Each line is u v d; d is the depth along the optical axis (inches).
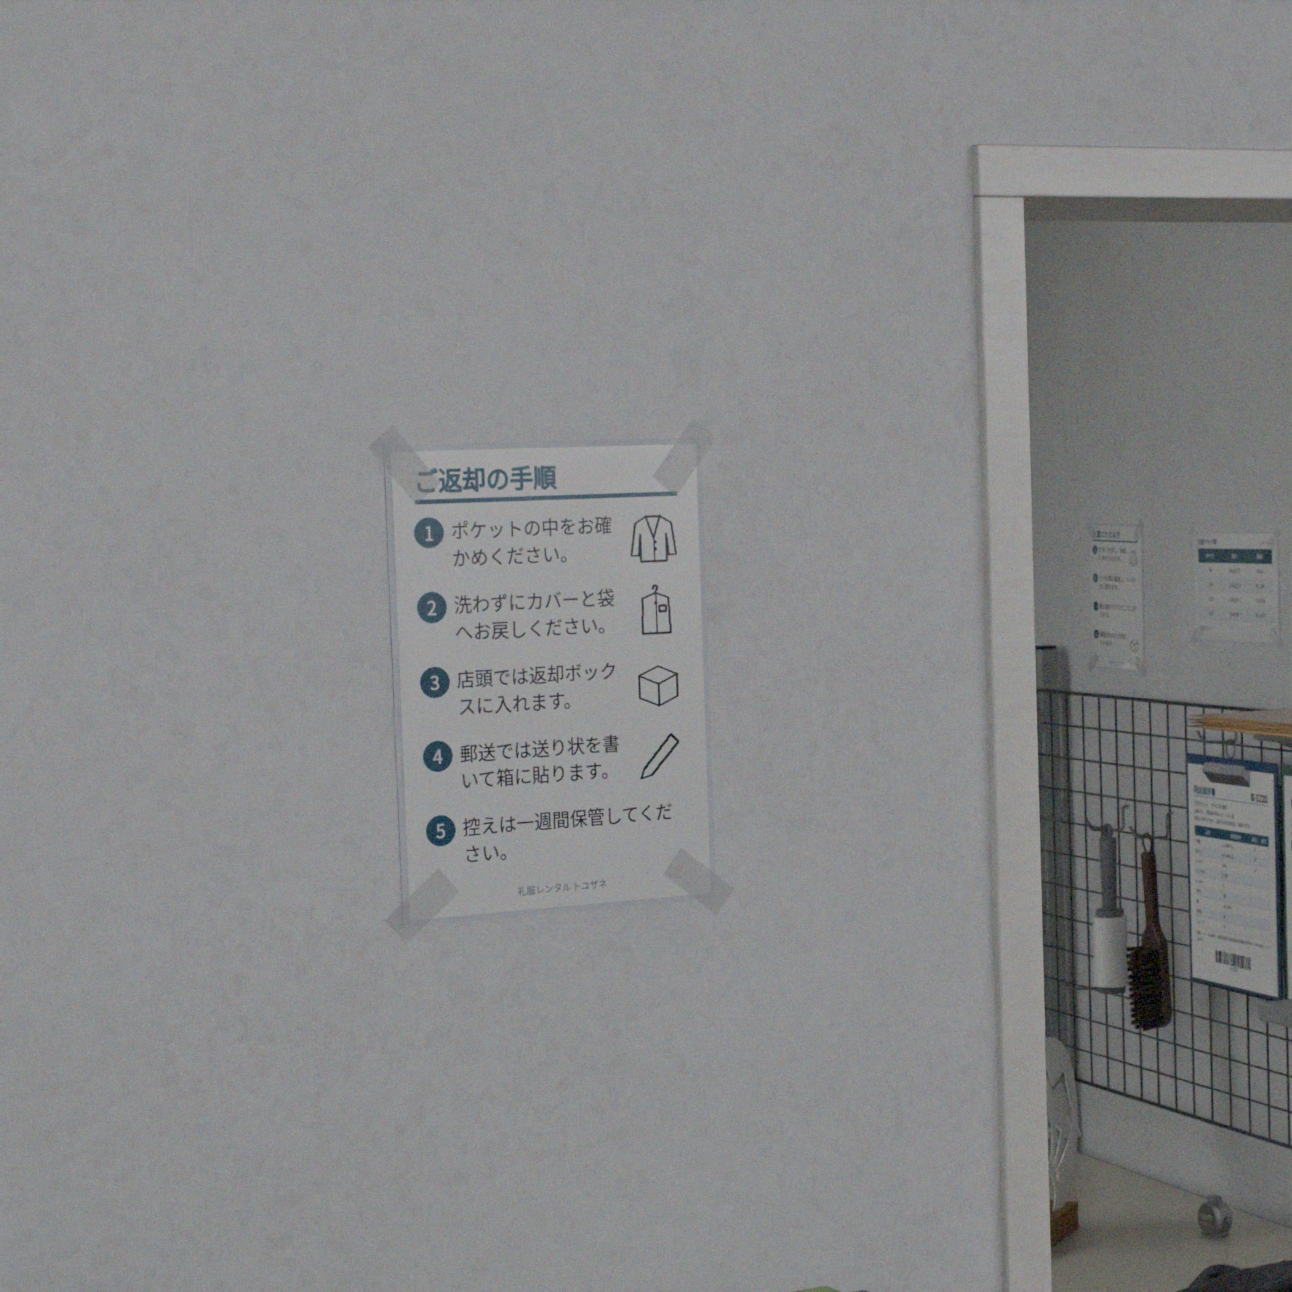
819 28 59.94
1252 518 173.99
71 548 54.45
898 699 61.41
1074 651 192.67
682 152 58.88
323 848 56.65
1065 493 192.52
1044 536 195.19
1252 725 146.19
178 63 54.79
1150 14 63.00
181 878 55.58
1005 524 61.94
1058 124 62.24
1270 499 172.27
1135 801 182.39
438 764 57.43
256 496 55.79
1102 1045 192.43
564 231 57.98
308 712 56.40
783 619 60.28
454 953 57.81
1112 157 62.52
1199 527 178.97
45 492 54.21
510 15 57.31
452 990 57.83
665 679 59.24
